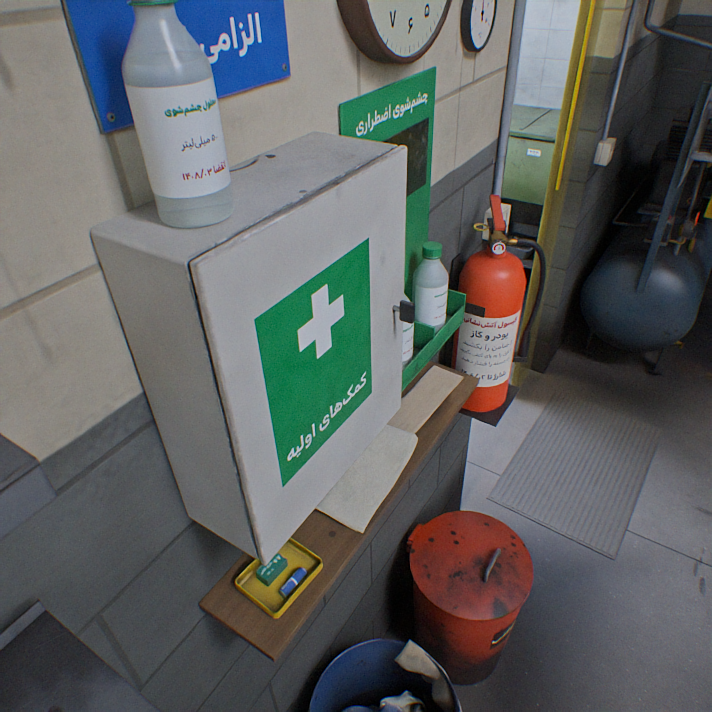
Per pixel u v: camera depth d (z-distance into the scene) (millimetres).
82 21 436
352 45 734
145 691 801
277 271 525
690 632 1812
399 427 1120
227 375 511
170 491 709
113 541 652
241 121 614
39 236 467
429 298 1061
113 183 508
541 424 2577
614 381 2807
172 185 462
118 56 469
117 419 599
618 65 2076
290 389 609
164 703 853
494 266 1198
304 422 658
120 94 481
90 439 578
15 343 478
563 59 3264
